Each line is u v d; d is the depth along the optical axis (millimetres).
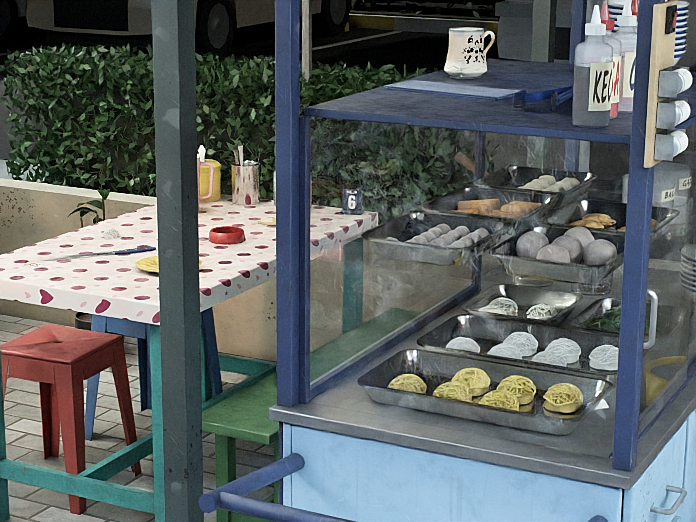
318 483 2595
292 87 2450
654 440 2454
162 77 2781
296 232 2525
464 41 2831
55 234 5860
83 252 4131
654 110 2143
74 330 4381
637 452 2402
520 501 2417
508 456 2392
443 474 2473
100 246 4199
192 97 2814
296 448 2599
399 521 2534
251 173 4715
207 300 3782
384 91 2680
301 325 2573
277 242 2526
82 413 4166
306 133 2484
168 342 2916
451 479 2468
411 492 2510
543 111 2463
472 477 2449
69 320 5927
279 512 2298
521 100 2482
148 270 3888
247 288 3960
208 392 5047
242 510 2328
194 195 2863
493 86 2756
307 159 2499
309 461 2593
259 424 3667
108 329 4617
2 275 3886
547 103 2551
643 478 2391
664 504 2552
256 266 3998
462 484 2460
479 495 2450
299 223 2529
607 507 2348
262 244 4237
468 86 2717
